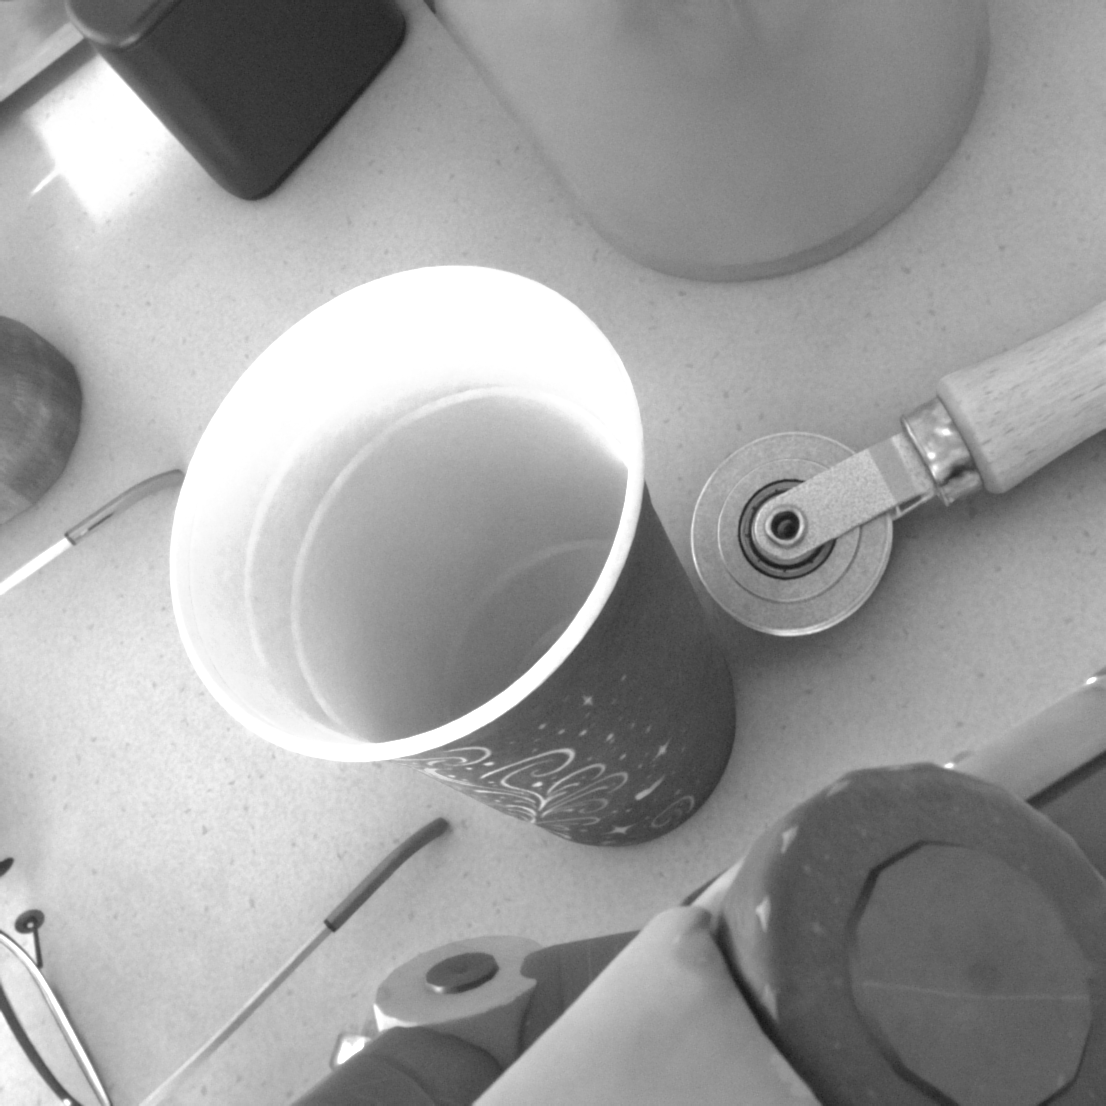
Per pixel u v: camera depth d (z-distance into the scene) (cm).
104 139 47.9
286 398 28.0
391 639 31.4
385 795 36.1
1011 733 9.6
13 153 49.1
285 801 37.0
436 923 34.5
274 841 36.7
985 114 37.0
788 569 33.0
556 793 28.6
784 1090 7.2
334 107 44.0
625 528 23.6
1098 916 8.2
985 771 9.1
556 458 30.4
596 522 32.2
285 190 44.4
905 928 7.8
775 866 7.9
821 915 7.8
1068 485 33.0
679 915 8.3
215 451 27.4
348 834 36.1
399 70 44.5
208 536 27.2
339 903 35.5
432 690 32.5
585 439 29.0
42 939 38.1
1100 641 31.6
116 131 47.8
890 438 32.9
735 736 33.6
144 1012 36.3
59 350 45.3
